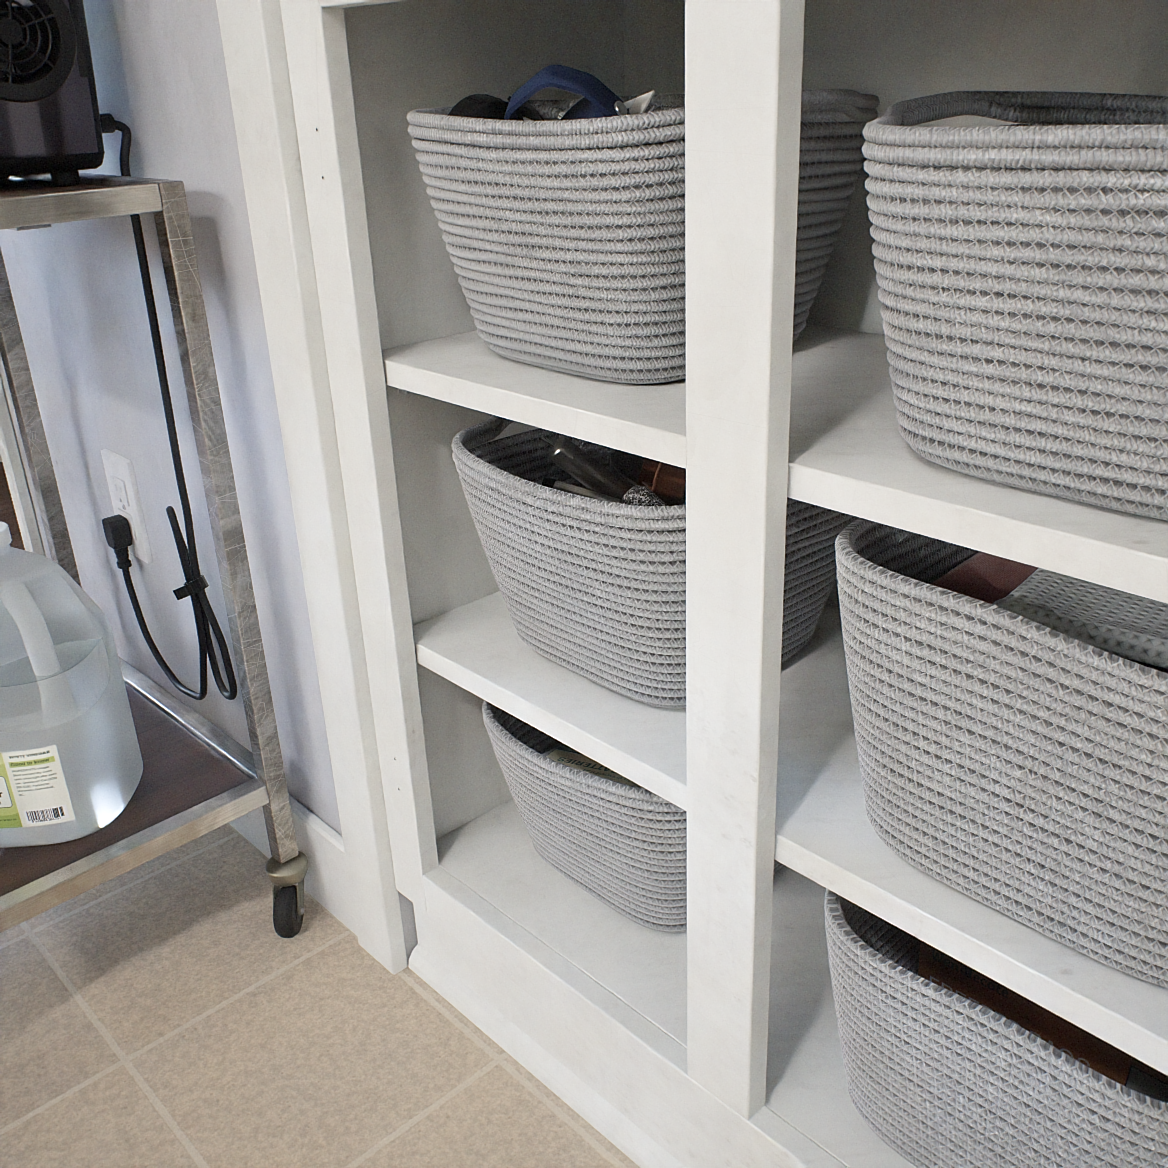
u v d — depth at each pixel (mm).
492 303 766
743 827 662
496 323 776
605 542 731
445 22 818
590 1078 918
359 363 812
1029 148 449
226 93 840
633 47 928
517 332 765
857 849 659
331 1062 982
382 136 809
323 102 746
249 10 751
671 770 740
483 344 860
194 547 1111
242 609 999
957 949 599
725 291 551
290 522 979
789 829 679
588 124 635
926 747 579
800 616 831
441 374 781
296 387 861
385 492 856
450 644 915
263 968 1089
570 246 684
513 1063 974
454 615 963
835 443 608
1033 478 515
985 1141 637
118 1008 1049
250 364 944
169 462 1135
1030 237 462
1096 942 553
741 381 561
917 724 579
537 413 717
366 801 997
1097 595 605
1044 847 550
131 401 1159
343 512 893
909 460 578
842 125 703
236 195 875
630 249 664
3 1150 913
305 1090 956
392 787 983
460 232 750
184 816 1027
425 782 966
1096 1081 557
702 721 660
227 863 1238
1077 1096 569
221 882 1209
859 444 605
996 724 540
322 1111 936
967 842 589
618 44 930
